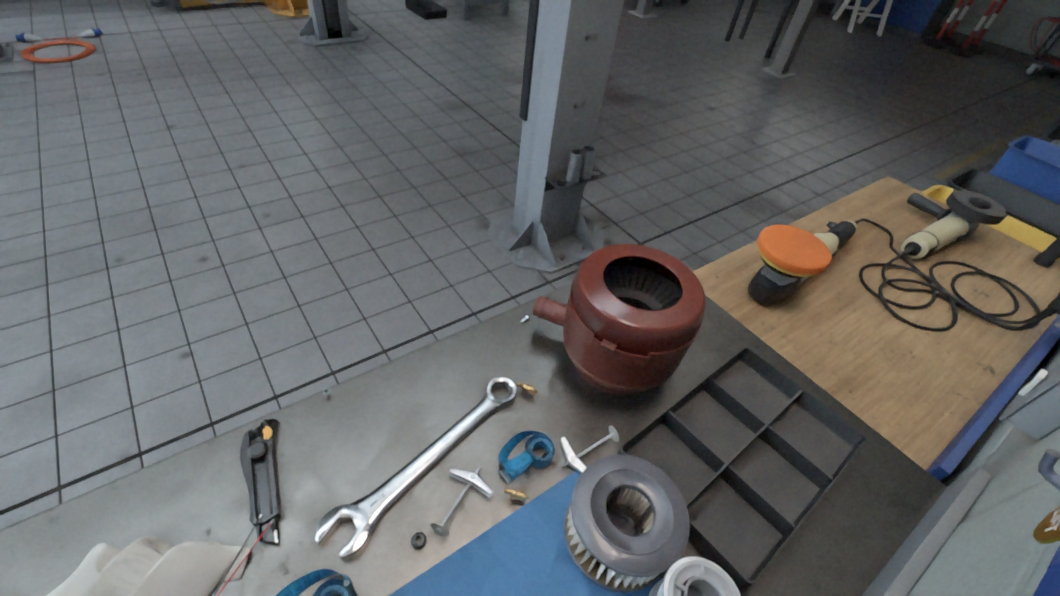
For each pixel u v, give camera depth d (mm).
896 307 1053
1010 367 957
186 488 572
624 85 3989
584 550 558
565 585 537
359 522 551
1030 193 1922
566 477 626
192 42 3757
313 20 3985
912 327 1012
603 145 3209
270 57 3698
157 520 544
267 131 2921
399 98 3412
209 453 603
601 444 664
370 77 3616
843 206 1335
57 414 1553
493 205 2603
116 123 2820
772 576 565
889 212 1336
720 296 1023
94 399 1601
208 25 4039
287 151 2784
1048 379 592
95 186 2391
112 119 2847
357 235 2319
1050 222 1903
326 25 4125
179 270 2047
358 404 671
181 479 578
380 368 717
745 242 2586
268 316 1920
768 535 595
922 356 955
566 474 629
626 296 736
